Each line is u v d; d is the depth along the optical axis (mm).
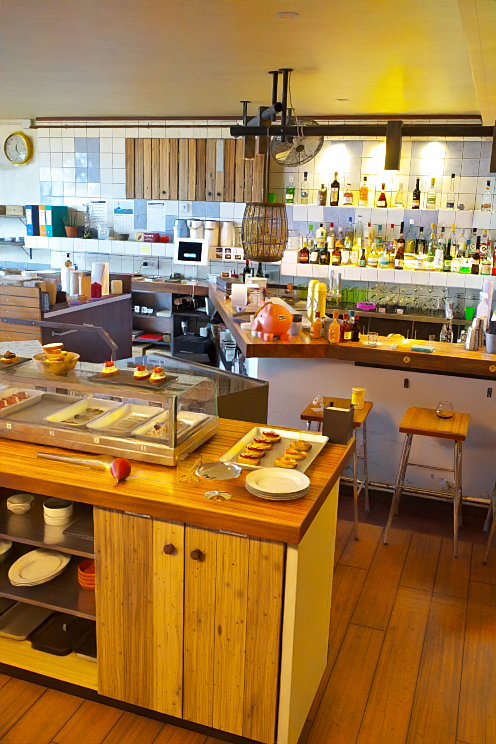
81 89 5234
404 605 3271
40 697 2595
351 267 6246
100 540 2319
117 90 5222
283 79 4171
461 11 2058
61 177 7364
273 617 2159
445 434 3584
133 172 7063
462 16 2112
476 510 4202
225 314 5252
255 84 4734
